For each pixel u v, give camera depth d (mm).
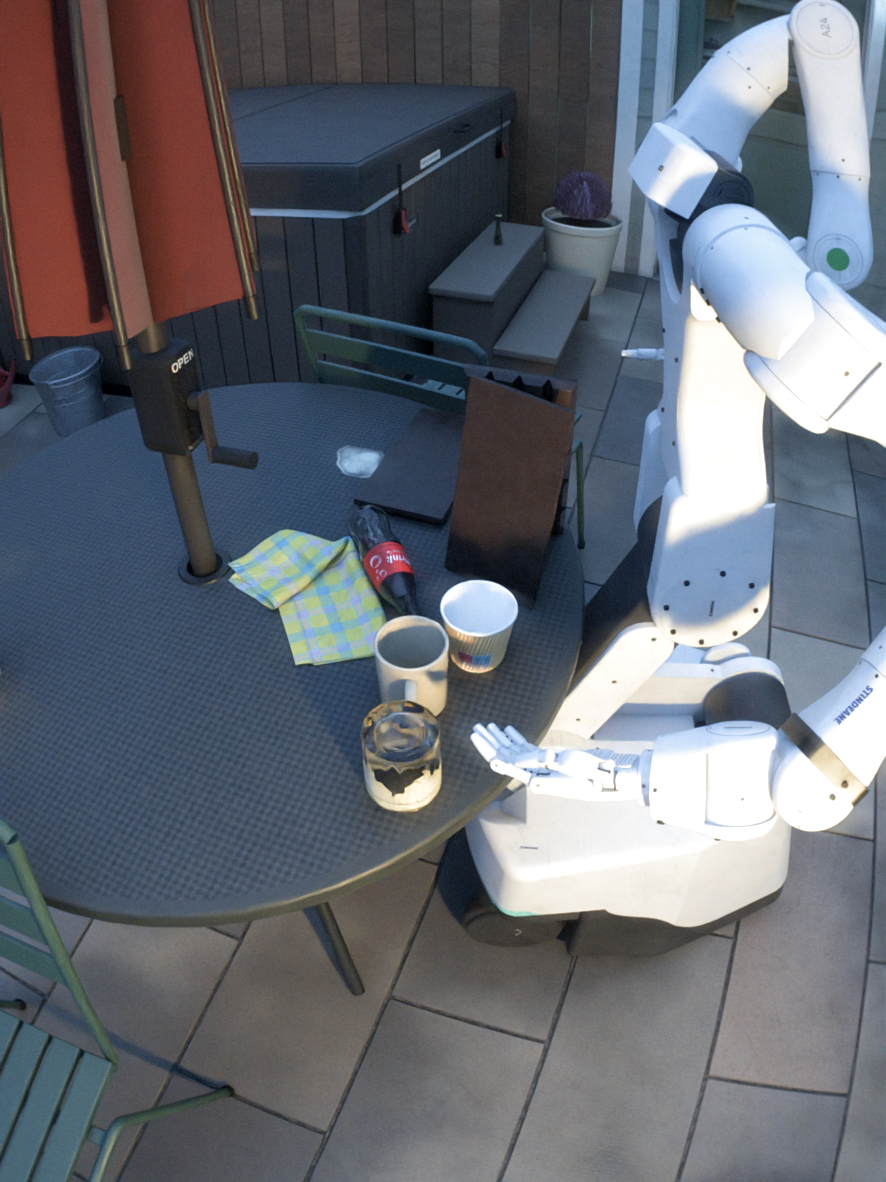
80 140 651
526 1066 1224
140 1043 1240
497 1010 1307
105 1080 812
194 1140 1108
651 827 1169
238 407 1420
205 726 906
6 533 1177
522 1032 1274
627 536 2245
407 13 3115
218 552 1123
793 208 3233
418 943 1411
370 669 968
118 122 644
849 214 770
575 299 2992
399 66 3336
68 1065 819
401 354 1365
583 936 1278
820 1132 1057
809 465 2516
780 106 6097
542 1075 1209
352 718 915
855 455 2571
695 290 675
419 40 3207
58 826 801
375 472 1228
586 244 3266
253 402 1431
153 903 740
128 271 720
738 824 641
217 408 1421
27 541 1160
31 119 604
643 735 1343
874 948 1318
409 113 2595
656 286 3623
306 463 1281
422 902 1474
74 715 915
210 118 637
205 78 607
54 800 826
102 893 745
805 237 3313
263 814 822
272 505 1204
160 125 651
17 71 562
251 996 1326
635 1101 1158
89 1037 1238
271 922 1441
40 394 2601
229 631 1016
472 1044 1260
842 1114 1075
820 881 1448
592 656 1101
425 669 842
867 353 510
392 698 883
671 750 678
